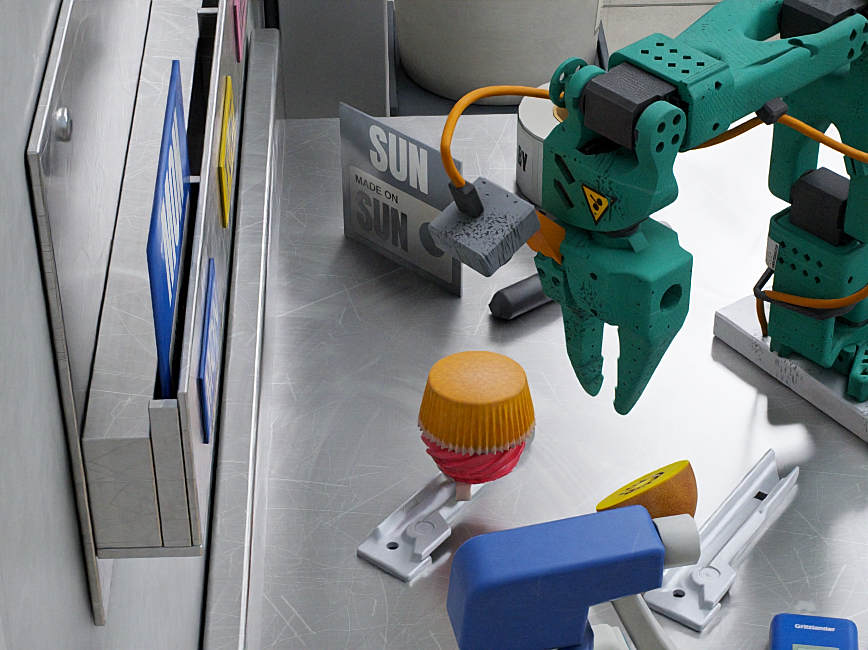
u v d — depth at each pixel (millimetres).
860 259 1073
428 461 1120
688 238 1293
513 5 2786
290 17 1479
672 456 1122
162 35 737
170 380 561
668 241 954
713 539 1061
